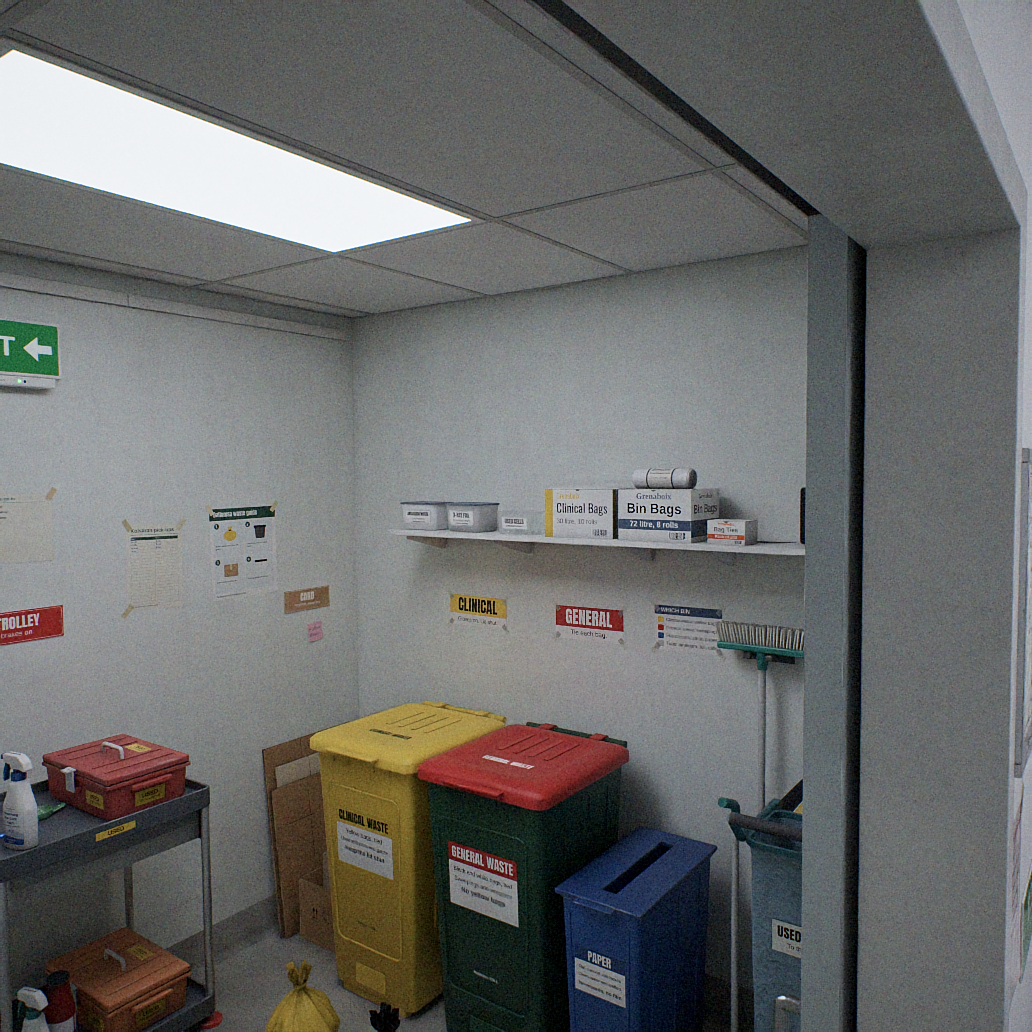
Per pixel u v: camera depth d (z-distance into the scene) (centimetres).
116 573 284.5
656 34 42.8
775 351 261.1
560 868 252.6
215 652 316.2
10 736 258.5
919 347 83.7
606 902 233.6
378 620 366.7
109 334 280.6
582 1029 241.5
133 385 287.8
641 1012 232.2
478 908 259.1
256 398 328.4
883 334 85.5
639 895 237.1
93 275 275.8
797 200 88.2
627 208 216.4
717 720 277.9
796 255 256.0
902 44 44.1
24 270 258.6
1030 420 97.7
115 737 269.0
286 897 334.3
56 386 267.2
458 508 309.5
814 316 87.9
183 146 171.3
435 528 318.3
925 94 50.0
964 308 81.2
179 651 304.2
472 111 157.1
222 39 130.2
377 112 157.2
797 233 239.9
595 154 179.1
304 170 185.6
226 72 141.0
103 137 166.4
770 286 261.1
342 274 285.9
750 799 272.6
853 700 91.7
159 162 180.0
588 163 184.3
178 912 306.3
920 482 84.2
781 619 264.0
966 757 82.9
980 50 60.6
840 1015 90.4
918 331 83.6
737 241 248.8
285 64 138.4
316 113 157.4
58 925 271.6
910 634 85.4
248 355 325.0
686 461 280.0
